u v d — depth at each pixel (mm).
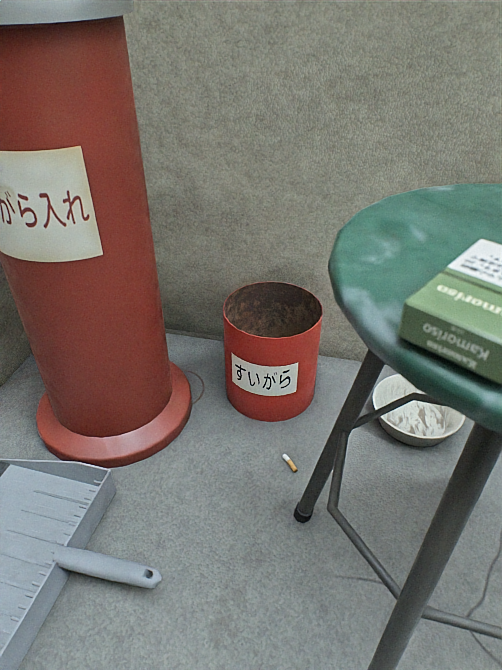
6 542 628
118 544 630
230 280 869
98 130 488
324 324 880
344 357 914
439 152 666
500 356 212
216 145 730
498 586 587
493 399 219
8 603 569
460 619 366
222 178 759
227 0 616
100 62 463
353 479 707
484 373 221
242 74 663
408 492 690
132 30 662
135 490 693
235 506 673
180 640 542
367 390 462
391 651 388
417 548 625
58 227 519
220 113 701
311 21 609
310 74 645
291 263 821
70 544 588
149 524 652
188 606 570
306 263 814
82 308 585
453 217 364
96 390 667
